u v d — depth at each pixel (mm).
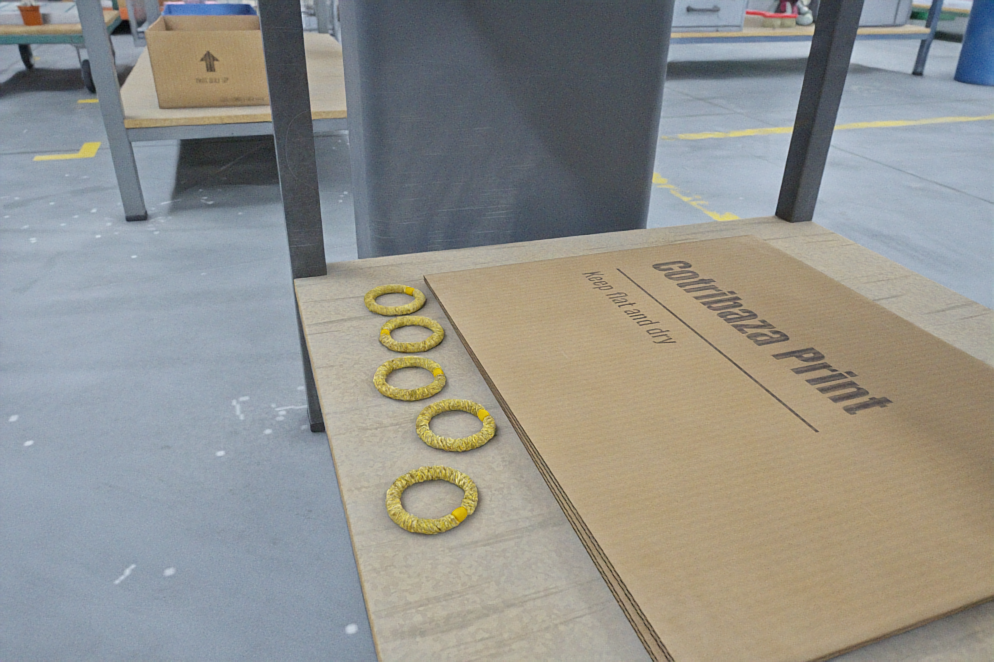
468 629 424
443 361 688
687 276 837
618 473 527
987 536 479
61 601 702
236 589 720
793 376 649
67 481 853
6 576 727
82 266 1388
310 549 769
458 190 955
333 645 666
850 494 513
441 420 605
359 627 684
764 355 681
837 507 501
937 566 455
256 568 744
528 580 457
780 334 718
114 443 917
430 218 960
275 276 1370
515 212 998
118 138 1519
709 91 3164
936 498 511
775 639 404
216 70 1597
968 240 1631
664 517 488
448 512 509
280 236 1548
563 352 678
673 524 482
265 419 970
